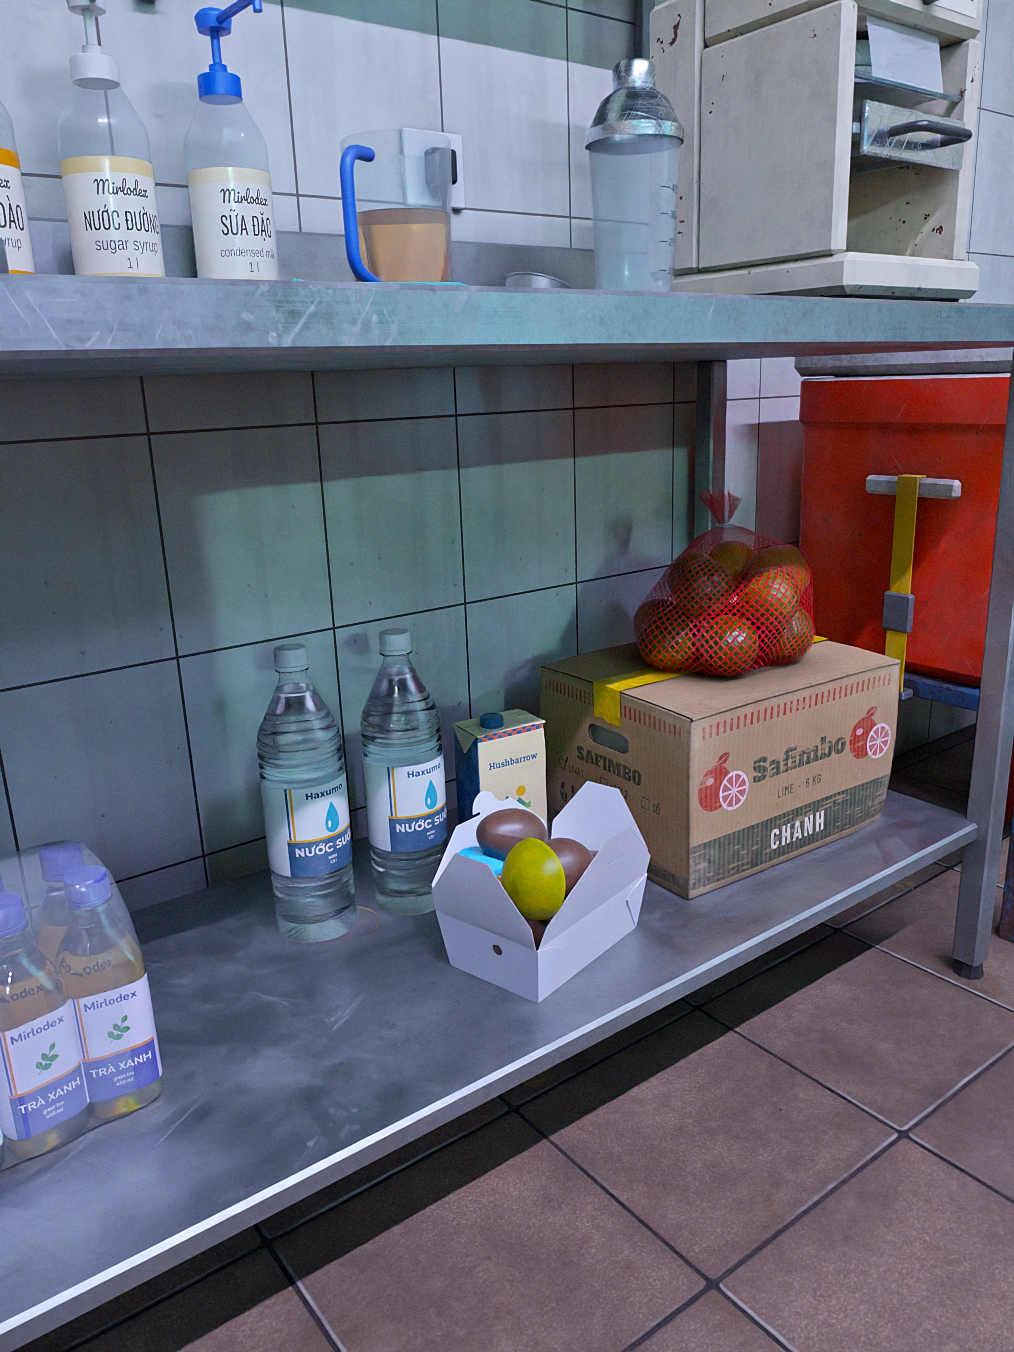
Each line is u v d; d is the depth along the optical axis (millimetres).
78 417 1040
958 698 1409
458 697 1409
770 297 809
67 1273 675
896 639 1441
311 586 1239
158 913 1144
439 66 1198
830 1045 1227
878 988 1336
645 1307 889
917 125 958
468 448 1334
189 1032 928
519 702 1478
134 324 524
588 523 1487
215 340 551
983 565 1344
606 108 875
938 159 1034
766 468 1699
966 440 1327
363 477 1251
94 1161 774
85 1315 899
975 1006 1292
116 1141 795
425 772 1078
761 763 1148
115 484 1076
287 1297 912
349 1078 859
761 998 1327
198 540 1142
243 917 1129
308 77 1108
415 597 1333
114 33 986
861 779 1263
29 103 955
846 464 1480
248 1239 976
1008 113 1910
